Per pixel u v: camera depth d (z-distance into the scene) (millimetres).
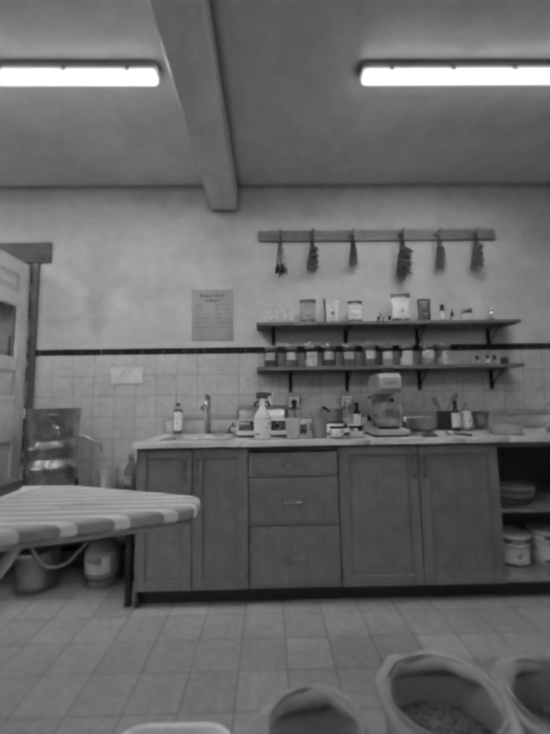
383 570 1991
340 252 2777
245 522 1998
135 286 2728
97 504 802
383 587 2043
